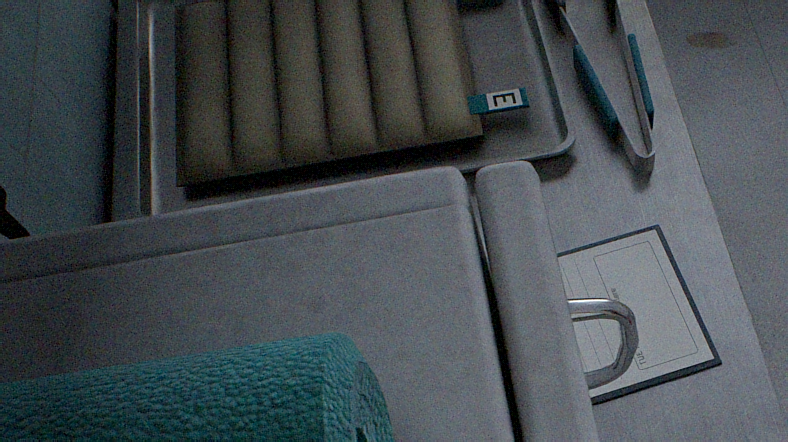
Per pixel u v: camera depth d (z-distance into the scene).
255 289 0.296
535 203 0.315
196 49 0.762
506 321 0.295
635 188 0.732
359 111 0.732
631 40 0.763
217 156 0.715
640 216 0.719
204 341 0.287
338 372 0.210
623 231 0.713
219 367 0.207
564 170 0.740
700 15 2.069
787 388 1.645
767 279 1.750
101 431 0.195
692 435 0.635
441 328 0.290
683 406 0.645
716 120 1.929
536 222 0.311
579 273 0.690
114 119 0.765
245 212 0.310
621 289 0.683
